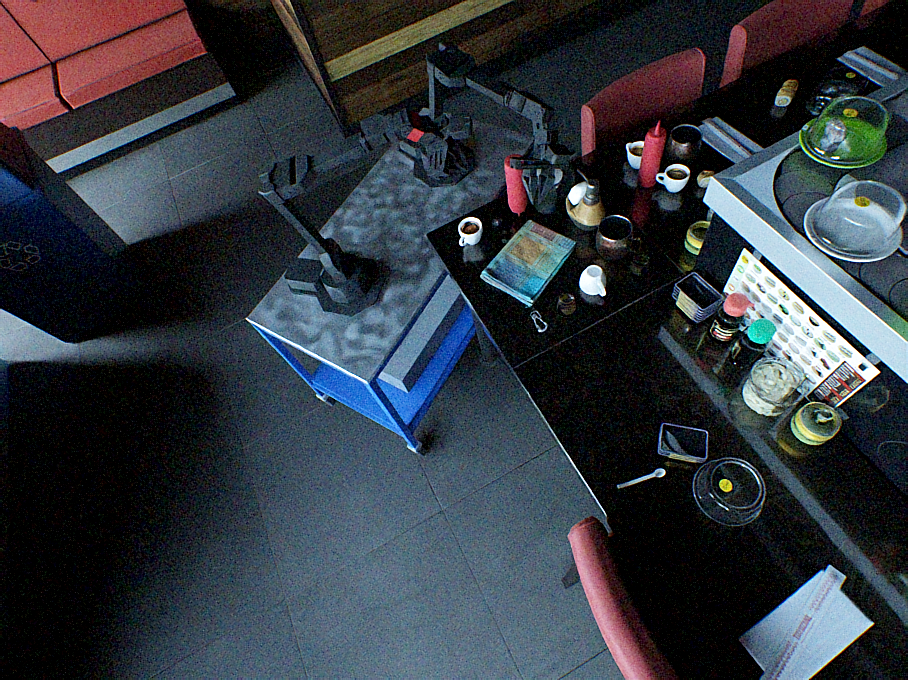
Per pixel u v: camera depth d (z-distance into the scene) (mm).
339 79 2641
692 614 977
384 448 2001
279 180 1188
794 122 1548
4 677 1795
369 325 1497
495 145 1791
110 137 3044
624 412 1188
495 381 2072
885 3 1767
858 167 995
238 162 2994
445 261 1480
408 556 1793
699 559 1020
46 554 1990
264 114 3189
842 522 1016
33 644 1834
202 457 2096
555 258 1413
